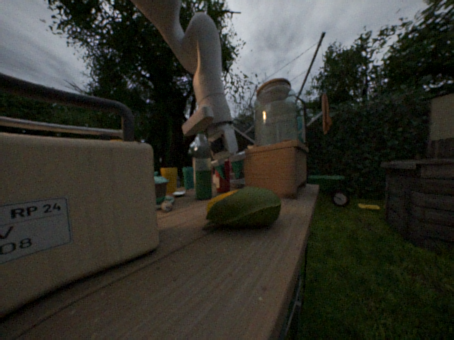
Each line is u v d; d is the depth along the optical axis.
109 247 0.097
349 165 2.585
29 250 0.067
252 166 0.419
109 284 0.089
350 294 0.617
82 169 0.086
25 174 0.066
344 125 2.610
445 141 1.452
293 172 0.311
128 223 0.109
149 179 0.125
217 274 0.102
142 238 0.118
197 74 0.204
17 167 0.064
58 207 0.075
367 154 2.186
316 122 3.090
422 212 0.856
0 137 0.062
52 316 0.064
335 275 0.765
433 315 0.505
